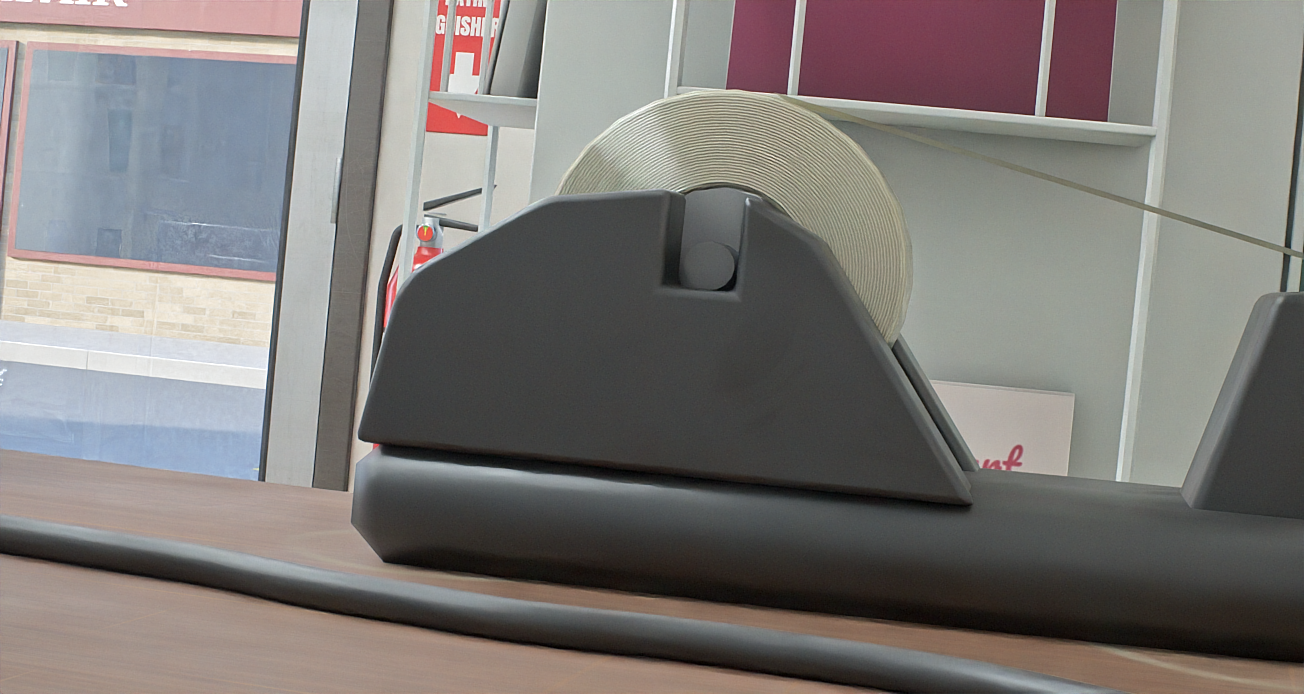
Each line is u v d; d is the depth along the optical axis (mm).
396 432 350
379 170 3231
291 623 292
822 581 338
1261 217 707
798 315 338
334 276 3234
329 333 3238
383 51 3210
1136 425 663
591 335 344
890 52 689
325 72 3252
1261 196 707
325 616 300
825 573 337
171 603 299
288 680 255
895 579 336
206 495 422
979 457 706
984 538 333
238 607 301
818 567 338
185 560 315
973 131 713
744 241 340
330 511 415
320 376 3262
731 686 276
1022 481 365
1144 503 343
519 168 3179
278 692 248
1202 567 327
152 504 401
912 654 279
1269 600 326
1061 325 715
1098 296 714
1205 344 710
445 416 348
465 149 3199
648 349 342
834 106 669
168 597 303
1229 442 340
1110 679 304
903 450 336
